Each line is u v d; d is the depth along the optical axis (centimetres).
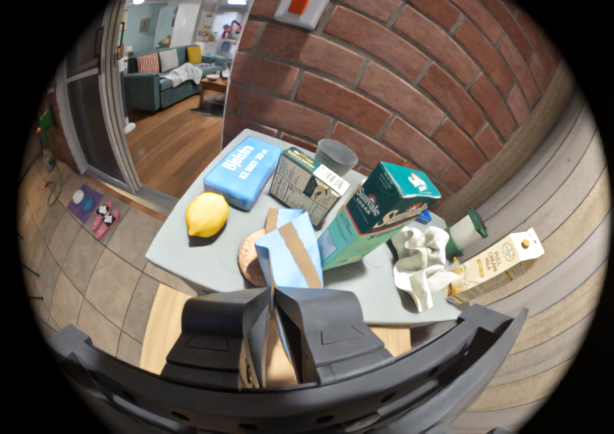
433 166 42.6
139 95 109.5
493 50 12.0
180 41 200.4
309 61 27.5
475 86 21.9
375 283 27.4
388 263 31.3
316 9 15.8
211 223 18.3
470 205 50.4
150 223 84.0
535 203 25.2
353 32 21.3
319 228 29.8
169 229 19.0
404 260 29.6
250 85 32.3
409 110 32.5
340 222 18.8
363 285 26.3
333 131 40.3
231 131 42.1
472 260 29.4
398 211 14.2
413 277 29.2
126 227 72.9
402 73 26.3
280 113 37.8
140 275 65.1
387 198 13.2
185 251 18.6
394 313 25.1
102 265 51.4
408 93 29.4
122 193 81.0
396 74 26.9
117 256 61.0
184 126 148.6
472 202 49.1
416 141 38.1
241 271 20.5
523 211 29.9
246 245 20.2
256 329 7.3
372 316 23.4
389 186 12.8
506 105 21.0
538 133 19.4
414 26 16.8
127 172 72.7
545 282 16.1
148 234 79.9
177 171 115.0
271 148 32.4
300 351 6.3
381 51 23.5
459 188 46.3
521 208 30.9
